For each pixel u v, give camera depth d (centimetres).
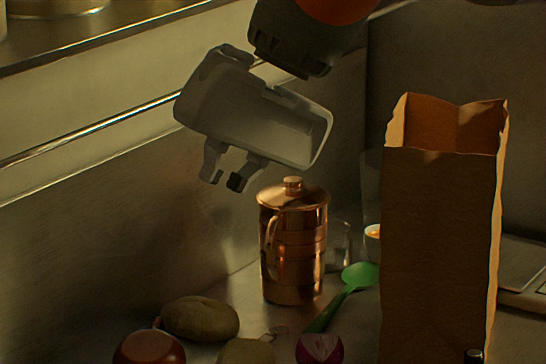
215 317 207.1
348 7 135.7
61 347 196.0
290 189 216.2
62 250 191.7
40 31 149.7
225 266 228.4
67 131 189.3
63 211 190.1
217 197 222.0
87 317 199.7
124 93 198.2
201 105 133.4
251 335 210.0
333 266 231.4
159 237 210.7
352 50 251.0
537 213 246.3
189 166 213.5
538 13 234.8
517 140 244.3
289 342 208.0
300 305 219.8
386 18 252.2
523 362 202.7
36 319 190.0
